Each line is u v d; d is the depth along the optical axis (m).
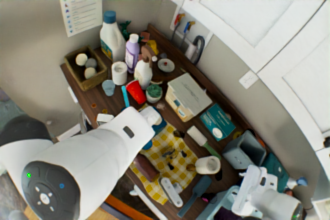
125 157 0.209
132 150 0.227
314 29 0.236
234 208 0.473
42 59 0.624
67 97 1.010
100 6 0.661
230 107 0.885
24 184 0.083
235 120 0.905
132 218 1.121
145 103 0.790
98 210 0.611
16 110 1.084
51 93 0.849
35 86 0.697
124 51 0.822
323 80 0.277
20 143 0.132
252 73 0.754
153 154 0.678
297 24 0.265
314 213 0.717
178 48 1.015
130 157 0.224
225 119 0.771
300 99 0.355
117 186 1.367
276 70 0.372
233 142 0.732
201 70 1.033
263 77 0.414
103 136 0.197
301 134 0.672
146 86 0.806
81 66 0.773
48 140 0.179
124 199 1.324
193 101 0.709
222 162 0.752
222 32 0.440
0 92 0.956
